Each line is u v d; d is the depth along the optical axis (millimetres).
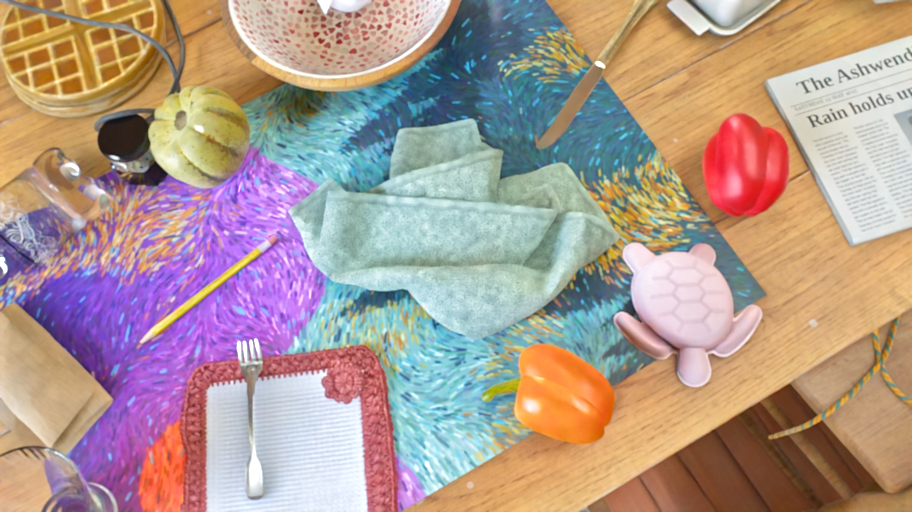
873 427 976
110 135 746
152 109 761
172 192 791
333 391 706
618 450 682
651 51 822
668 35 827
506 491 675
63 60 810
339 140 802
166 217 782
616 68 817
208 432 701
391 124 805
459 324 698
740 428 1420
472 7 851
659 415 691
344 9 807
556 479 677
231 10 779
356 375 706
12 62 814
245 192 787
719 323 688
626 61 819
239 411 708
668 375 703
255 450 685
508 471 681
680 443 682
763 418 1424
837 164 759
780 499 1375
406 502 675
